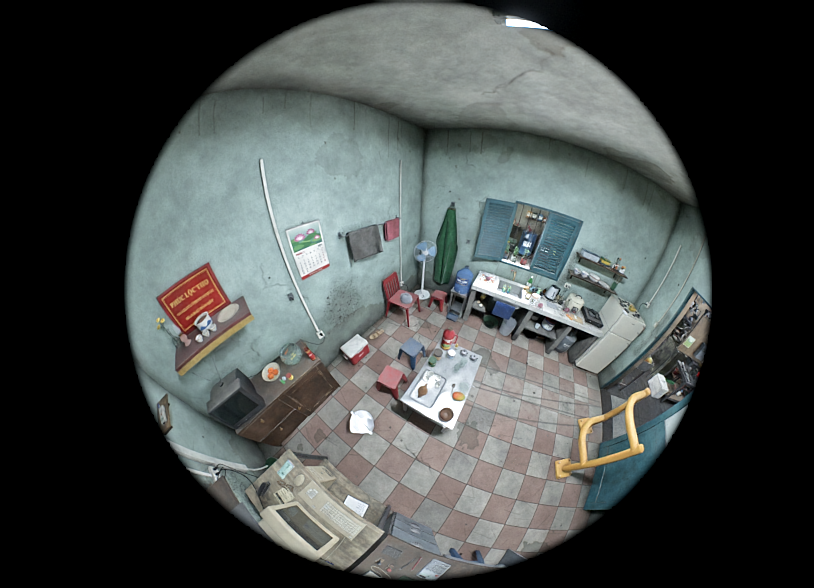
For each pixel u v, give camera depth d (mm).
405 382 1943
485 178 1983
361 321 2404
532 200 1806
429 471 1115
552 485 751
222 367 794
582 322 1741
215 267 678
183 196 326
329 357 2012
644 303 1135
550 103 601
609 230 1351
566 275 1995
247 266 899
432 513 745
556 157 1341
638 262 1201
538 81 419
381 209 1953
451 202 2332
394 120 1448
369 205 1763
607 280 1620
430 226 2848
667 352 1084
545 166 1483
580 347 1910
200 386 580
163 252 302
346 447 1247
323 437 1285
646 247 1042
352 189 1481
